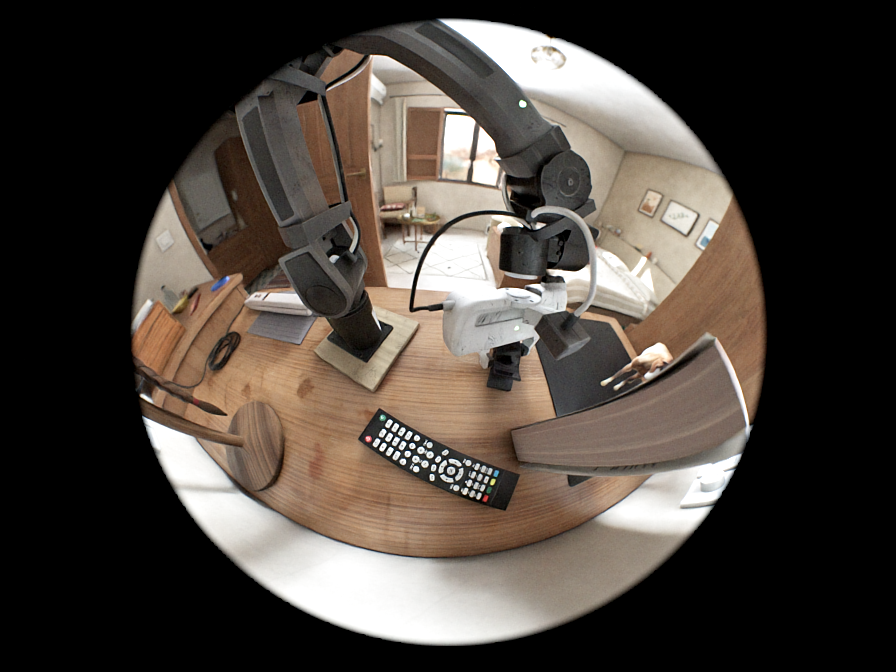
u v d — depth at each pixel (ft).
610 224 6.510
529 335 0.720
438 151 5.726
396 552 0.276
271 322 0.858
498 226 5.658
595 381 0.828
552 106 2.672
